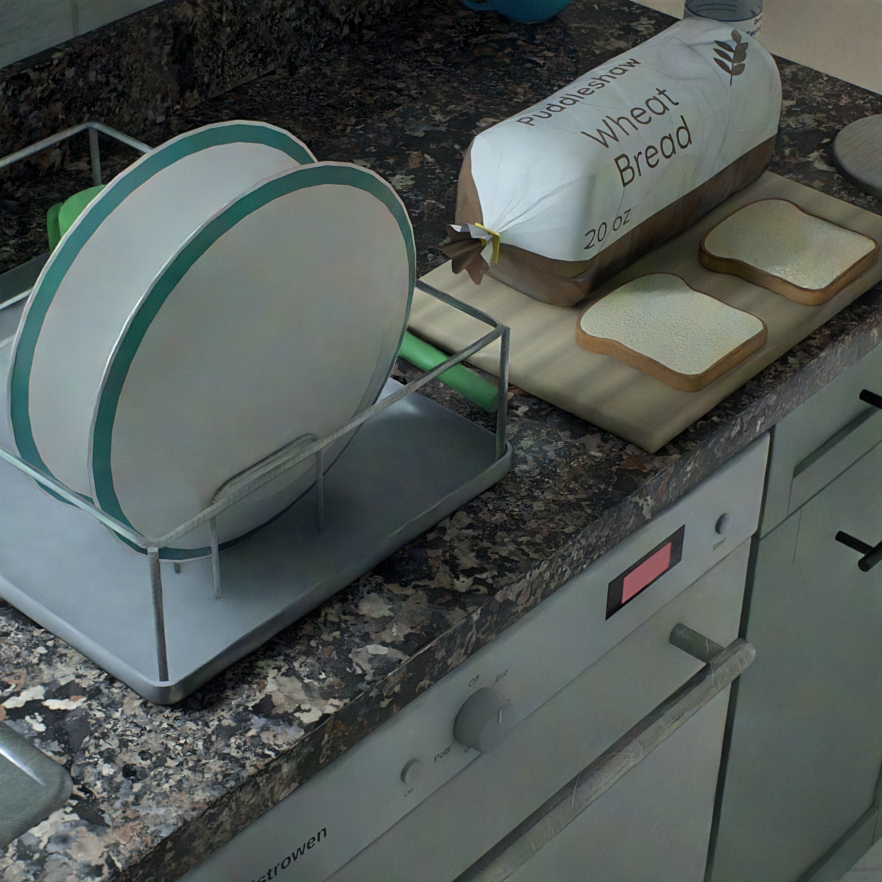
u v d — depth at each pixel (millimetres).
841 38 2698
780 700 1837
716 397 1447
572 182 1452
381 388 1354
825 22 2647
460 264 1482
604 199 1469
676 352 1454
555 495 1372
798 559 1733
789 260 1555
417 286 1359
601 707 1528
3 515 1337
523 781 1480
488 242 1451
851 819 2137
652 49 1585
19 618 1264
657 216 1542
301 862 1279
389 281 1276
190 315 1149
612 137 1488
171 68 1755
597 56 1892
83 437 1242
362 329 1267
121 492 1190
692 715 1508
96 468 1169
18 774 1156
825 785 2028
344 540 1324
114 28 1693
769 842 1973
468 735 1350
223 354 1172
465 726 1349
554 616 1401
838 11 2661
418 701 1311
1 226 1632
